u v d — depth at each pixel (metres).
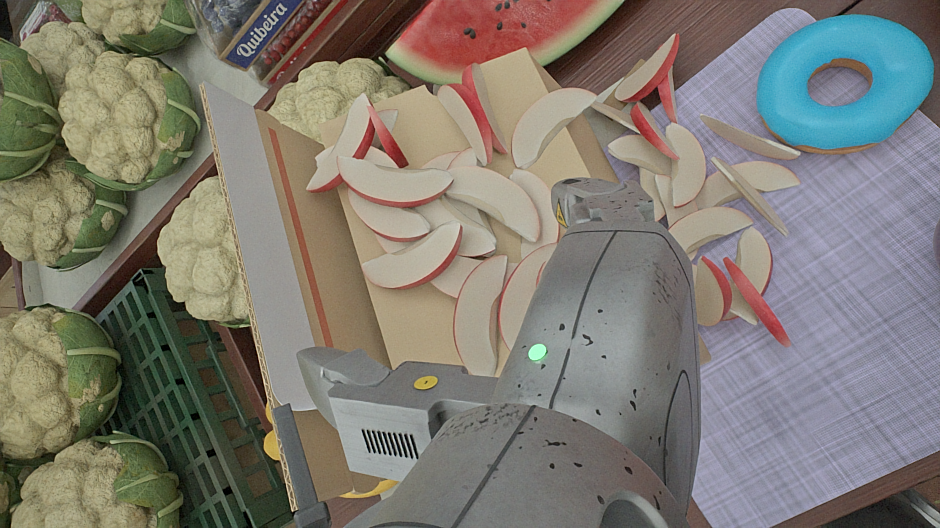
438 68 0.483
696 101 0.442
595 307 0.128
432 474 0.095
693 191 0.415
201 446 0.598
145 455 0.565
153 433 0.633
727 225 0.408
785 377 0.384
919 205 0.360
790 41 0.383
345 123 0.363
